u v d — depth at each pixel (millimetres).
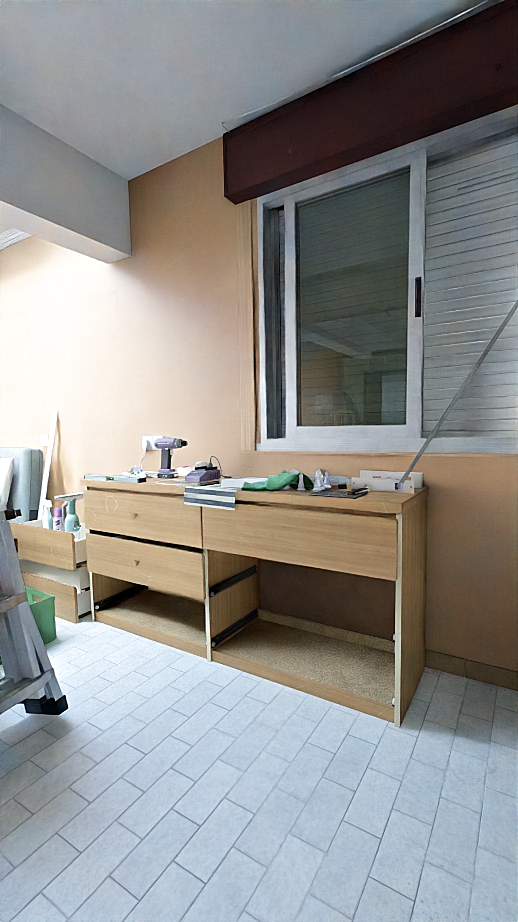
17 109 1897
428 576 1751
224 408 2225
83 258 2710
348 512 1466
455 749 1324
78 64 1671
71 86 1776
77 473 2929
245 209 2045
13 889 941
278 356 2200
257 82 1773
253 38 1573
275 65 1692
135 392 2564
